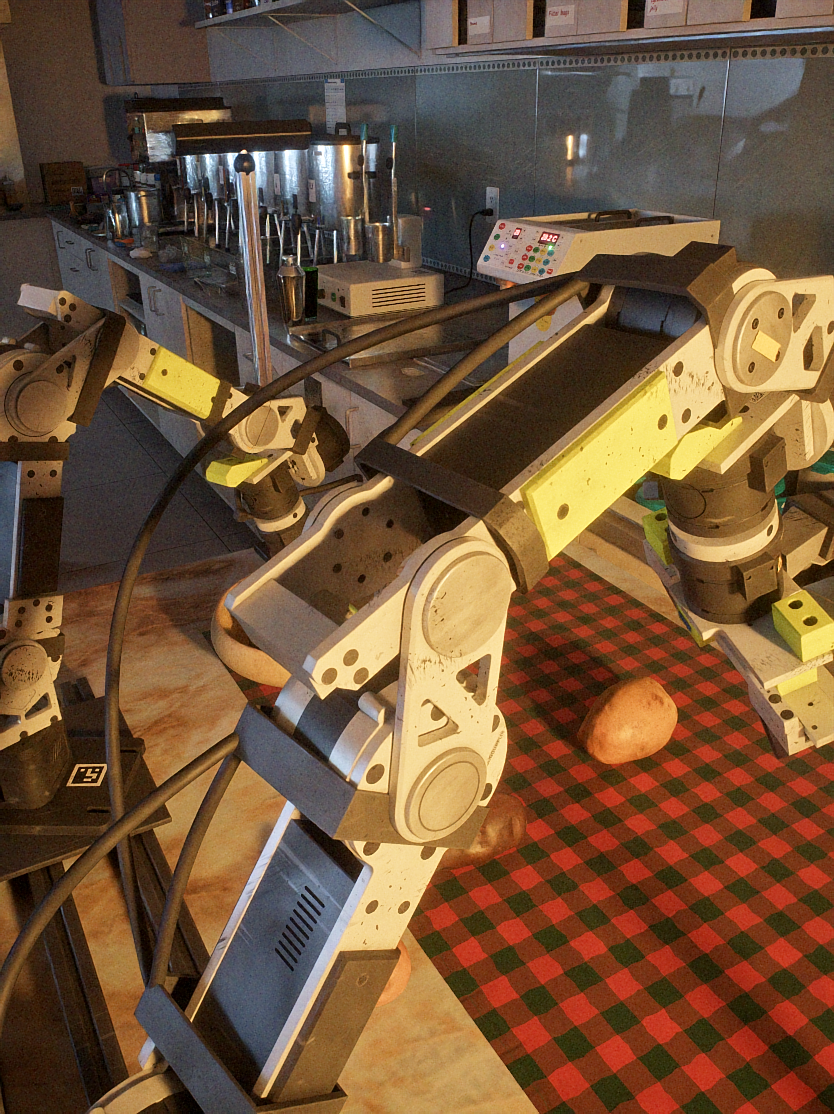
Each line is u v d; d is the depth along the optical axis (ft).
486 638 1.149
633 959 2.408
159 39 16.848
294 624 1.104
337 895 1.260
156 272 11.956
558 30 6.564
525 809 2.928
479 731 1.223
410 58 11.184
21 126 20.302
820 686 1.643
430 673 1.121
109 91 20.869
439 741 1.178
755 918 2.517
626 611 4.021
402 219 9.323
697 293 1.246
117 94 20.972
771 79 6.806
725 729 3.270
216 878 2.693
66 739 2.898
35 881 2.557
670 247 6.087
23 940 1.147
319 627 1.085
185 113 14.625
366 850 1.199
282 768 1.215
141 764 2.977
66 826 2.678
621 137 8.330
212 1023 1.350
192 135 3.614
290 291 8.562
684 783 3.020
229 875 2.703
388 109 11.867
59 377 2.457
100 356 2.512
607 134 8.479
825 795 2.950
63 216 18.253
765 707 1.647
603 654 3.721
